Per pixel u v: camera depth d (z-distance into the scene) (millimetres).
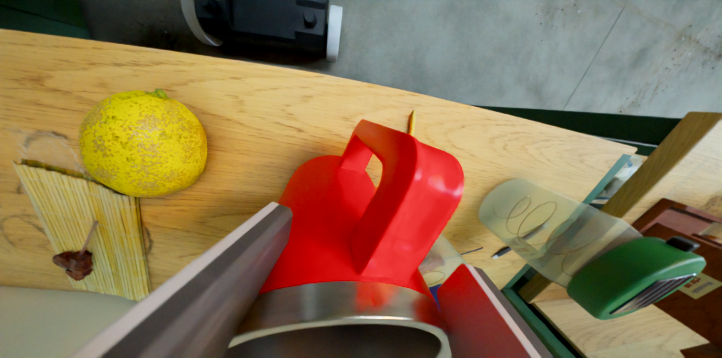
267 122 161
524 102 971
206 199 192
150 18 654
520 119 183
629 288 105
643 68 933
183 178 129
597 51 870
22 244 197
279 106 156
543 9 764
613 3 768
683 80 990
